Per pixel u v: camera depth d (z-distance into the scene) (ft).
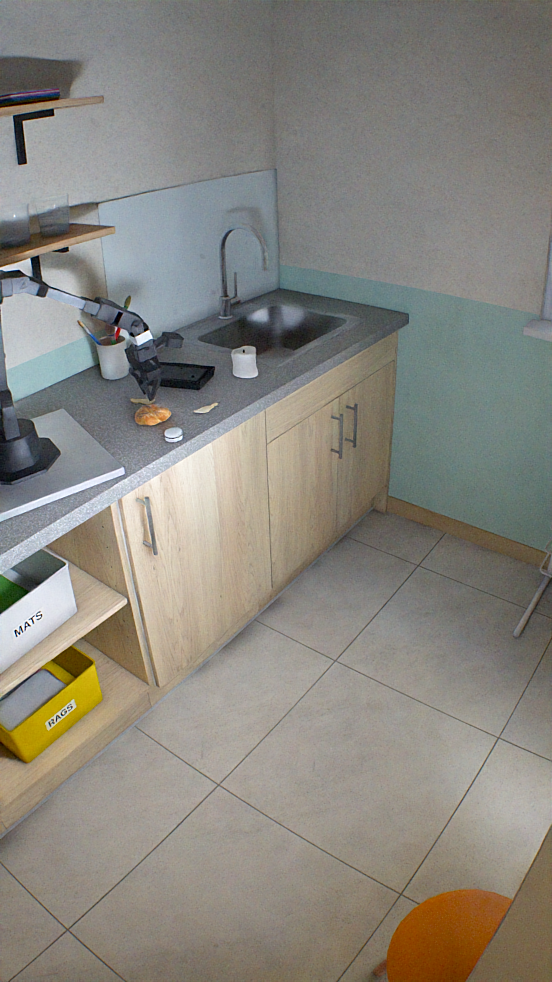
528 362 7.179
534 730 6.059
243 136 7.401
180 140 6.652
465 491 8.487
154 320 7.194
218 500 6.044
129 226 6.471
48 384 6.325
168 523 5.556
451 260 7.217
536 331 6.633
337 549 8.742
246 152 7.537
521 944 2.324
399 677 6.813
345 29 6.587
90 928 4.434
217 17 6.383
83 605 5.462
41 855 5.004
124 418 5.635
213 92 6.770
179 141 6.646
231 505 6.236
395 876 4.850
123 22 5.487
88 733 5.604
